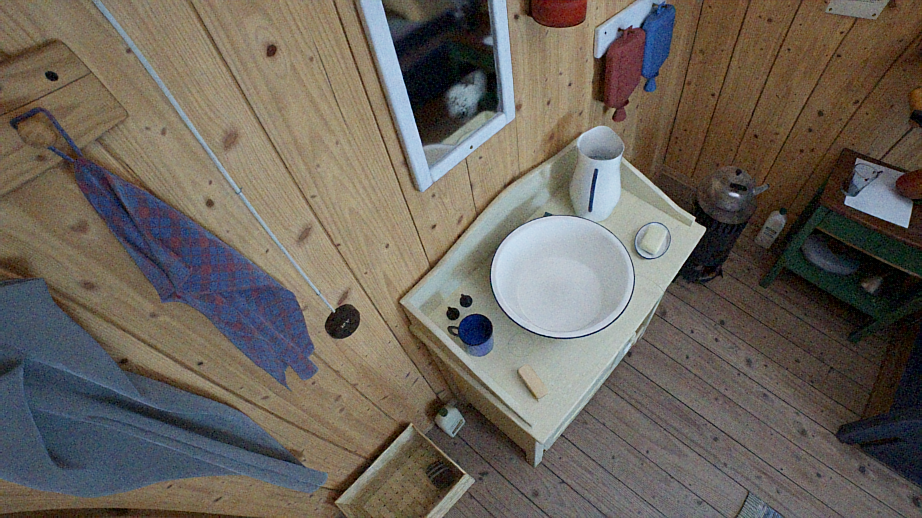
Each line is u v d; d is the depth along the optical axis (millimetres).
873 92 1296
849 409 1478
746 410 1561
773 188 1854
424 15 646
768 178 1842
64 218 423
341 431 1215
